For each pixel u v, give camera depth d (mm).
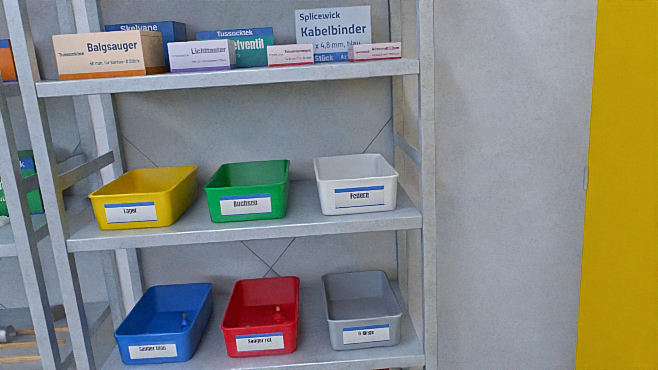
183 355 1339
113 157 1576
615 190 1003
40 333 1258
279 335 1335
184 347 1334
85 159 1569
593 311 1117
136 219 1248
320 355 1341
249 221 1262
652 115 878
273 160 1519
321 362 1311
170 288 1604
